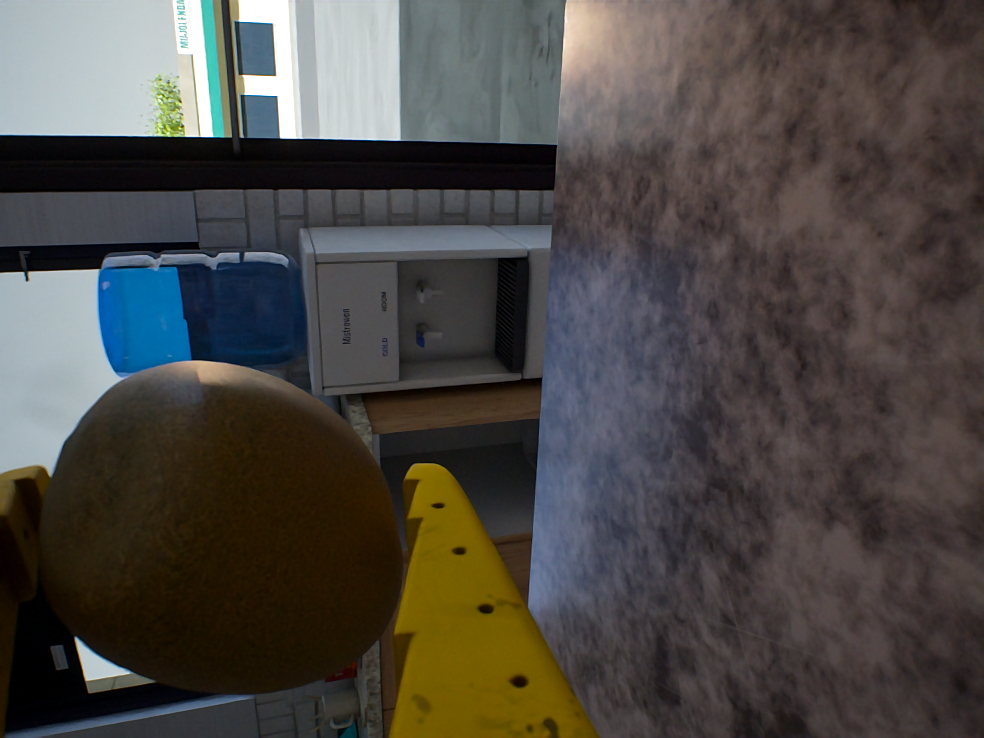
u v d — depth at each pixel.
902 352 0.132
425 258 1.418
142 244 1.604
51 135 1.575
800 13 0.151
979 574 0.120
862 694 0.148
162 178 1.556
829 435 0.152
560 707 0.058
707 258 0.192
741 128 0.173
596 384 0.268
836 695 0.155
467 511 0.086
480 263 1.589
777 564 0.172
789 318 0.162
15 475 0.094
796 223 0.157
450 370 1.575
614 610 0.267
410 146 1.826
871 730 0.146
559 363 0.303
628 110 0.228
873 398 0.140
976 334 0.117
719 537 0.196
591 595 0.287
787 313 0.163
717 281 0.188
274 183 1.633
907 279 0.130
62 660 1.893
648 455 0.232
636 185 0.226
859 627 0.148
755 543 0.180
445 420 1.436
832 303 0.149
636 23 0.218
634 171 0.227
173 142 1.651
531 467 1.902
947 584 0.126
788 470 0.166
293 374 1.793
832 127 0.145
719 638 0.199
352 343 1.433
